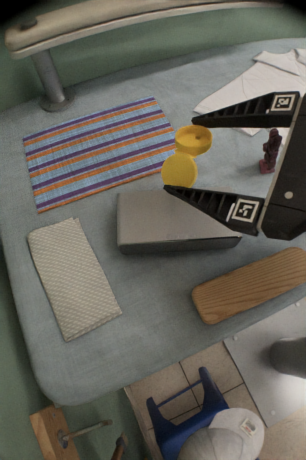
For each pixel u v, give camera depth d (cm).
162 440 59.6
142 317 30.9
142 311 31.2
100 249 34.2
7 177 38.7
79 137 41.2
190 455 51.6
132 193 32.6
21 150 40.7
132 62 50.3
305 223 17.3
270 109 21.0
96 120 42.5
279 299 31.7
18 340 36.3
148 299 31.7
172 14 35.8
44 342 29.9
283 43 53.1
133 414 86.5
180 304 31.5
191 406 99.4
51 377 28.4
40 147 40.5
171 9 35.1
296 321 110.0
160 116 42.7
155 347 29.7
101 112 43.3
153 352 29.5
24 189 37.8
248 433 56.0
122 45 46.0
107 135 41.2
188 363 105.5
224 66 48.6
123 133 41.3
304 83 46.6
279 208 18.1
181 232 30.5
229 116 23.6
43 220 35.8
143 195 32.4
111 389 28.4
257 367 103.4
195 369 104.7
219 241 31.1
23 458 24.5
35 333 30.2
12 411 27.3
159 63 48.9
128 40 45.6
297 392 99.3
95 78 47.4
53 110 43.4
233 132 41.6
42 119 43.3
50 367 28.8
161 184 37.9
